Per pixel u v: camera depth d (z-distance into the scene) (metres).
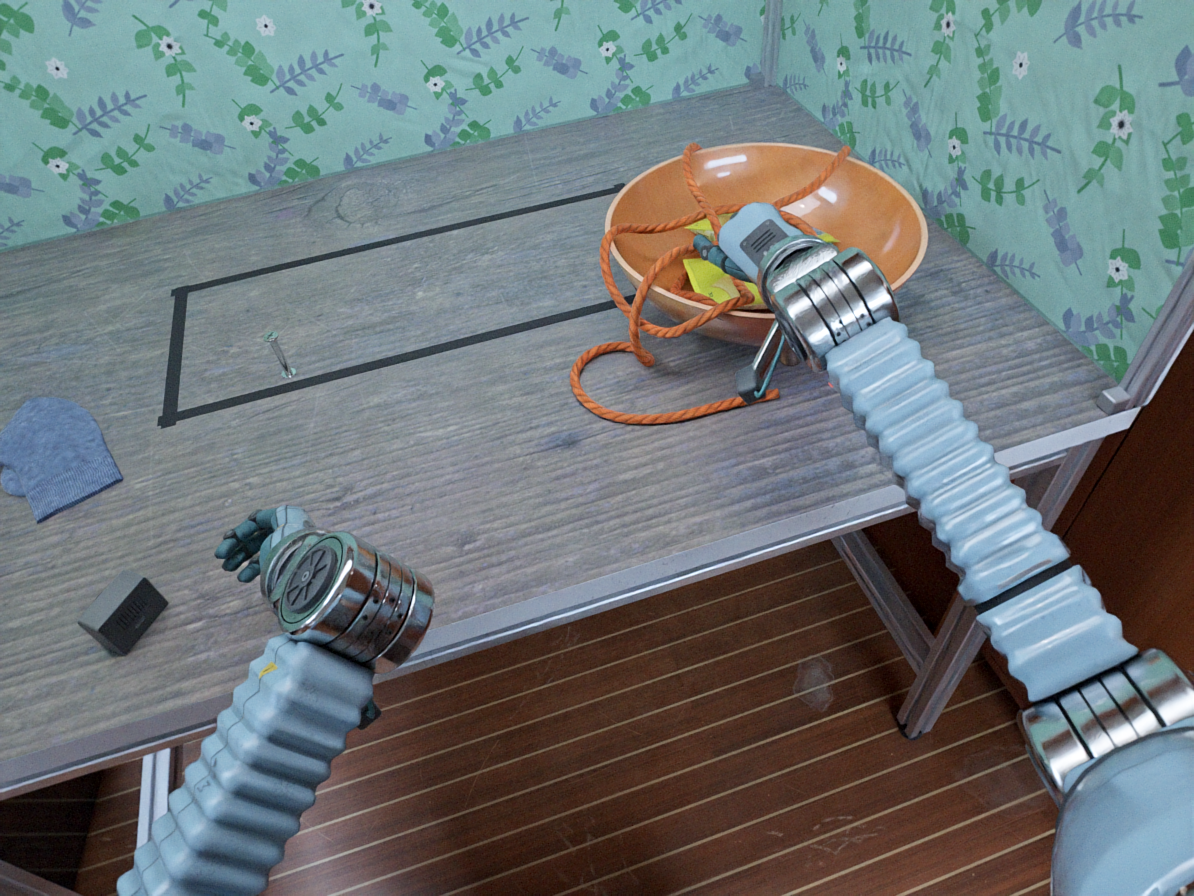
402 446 0.773
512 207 1.057
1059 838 0.297
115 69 0.974
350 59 1.052
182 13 0.955
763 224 0.642
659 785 1.326
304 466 0.765
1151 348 0.695
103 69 0.970
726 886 1.216
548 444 0.761
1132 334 0.728
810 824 1.267
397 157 1.166
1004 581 0.450
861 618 1.508
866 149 1.061
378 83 1.085
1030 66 0.754
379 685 1.486
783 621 1.516
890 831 1.251
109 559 0.705
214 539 0.712
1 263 1.063
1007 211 0.840
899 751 1.334
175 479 0.765
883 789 1.295
